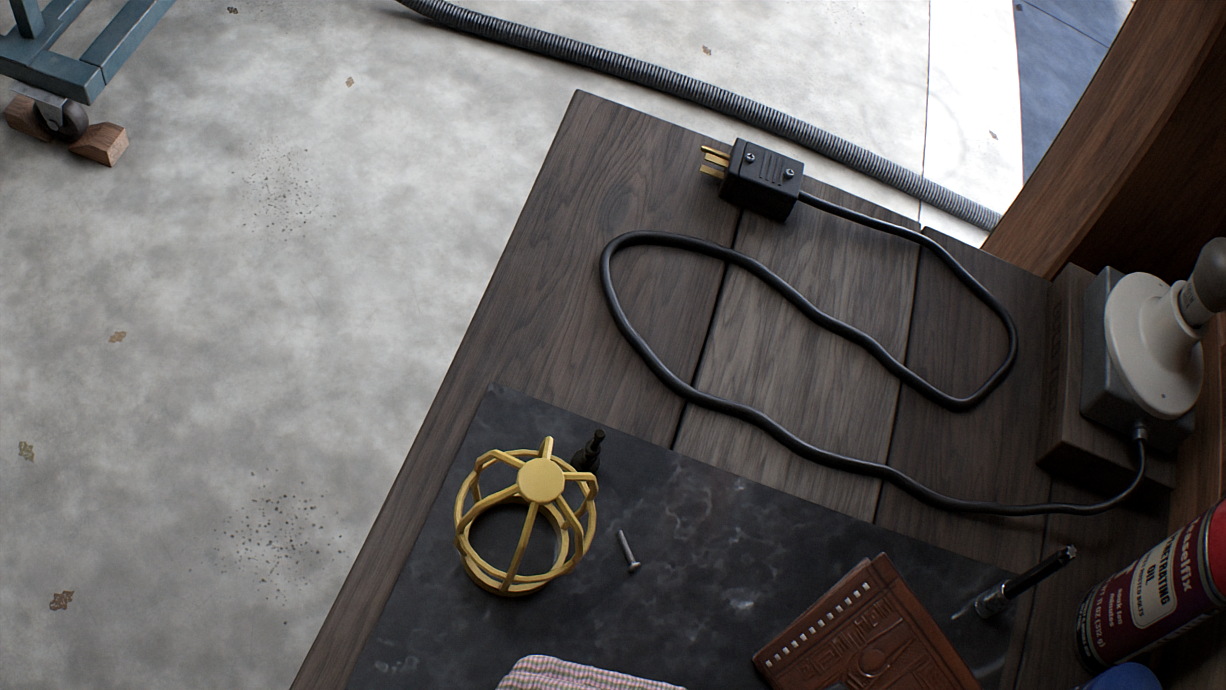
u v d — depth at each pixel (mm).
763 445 554
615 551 518
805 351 588
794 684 452
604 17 1980
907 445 548
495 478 545
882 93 1878
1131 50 568
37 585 1342
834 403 567
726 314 604
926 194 1692
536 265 626
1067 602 474
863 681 427
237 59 1913
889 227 626
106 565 1364
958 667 401
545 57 1914
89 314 1600
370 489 1435
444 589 509
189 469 1452
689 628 491
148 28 1735
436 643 492
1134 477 486
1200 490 466
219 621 1321
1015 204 782
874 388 571
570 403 573
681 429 562
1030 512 494
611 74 1890
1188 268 562
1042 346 582
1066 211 651
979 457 539
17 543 1378
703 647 484
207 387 1528
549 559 517
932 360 581
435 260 1655
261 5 1998
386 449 1470
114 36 1675
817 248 631
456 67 1897
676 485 539
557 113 1833
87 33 1964
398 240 1678
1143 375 469
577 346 594
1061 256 642
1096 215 592
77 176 1758
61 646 1292
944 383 571
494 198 1725
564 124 690
